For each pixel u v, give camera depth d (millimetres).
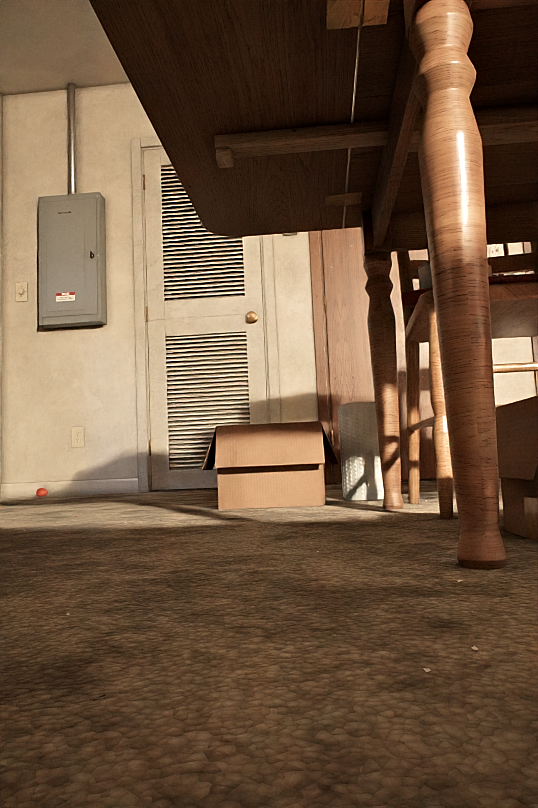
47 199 3493
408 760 234
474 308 641
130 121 3599
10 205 3612
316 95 1021
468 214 648
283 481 1689
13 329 3532
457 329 643
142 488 3358
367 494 1823
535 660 341
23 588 629
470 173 653
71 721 284
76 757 247
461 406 638
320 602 506
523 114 1067
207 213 1470
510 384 3252
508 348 3272
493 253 3316
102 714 291
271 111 1060
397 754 240
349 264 3396
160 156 3561
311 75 968
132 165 3556
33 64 3421
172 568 712
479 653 358
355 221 1563
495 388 3257
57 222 3465
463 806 201
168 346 3448
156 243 3508
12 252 3581
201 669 351
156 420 3403
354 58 932
